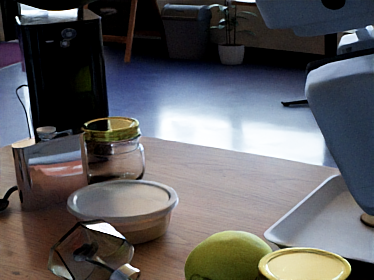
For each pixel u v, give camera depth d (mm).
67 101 1025
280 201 932
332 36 4020
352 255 785
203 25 5422
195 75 5068
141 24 5797
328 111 322
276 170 1030
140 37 6050
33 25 954
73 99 1025
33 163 913
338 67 352
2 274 799
